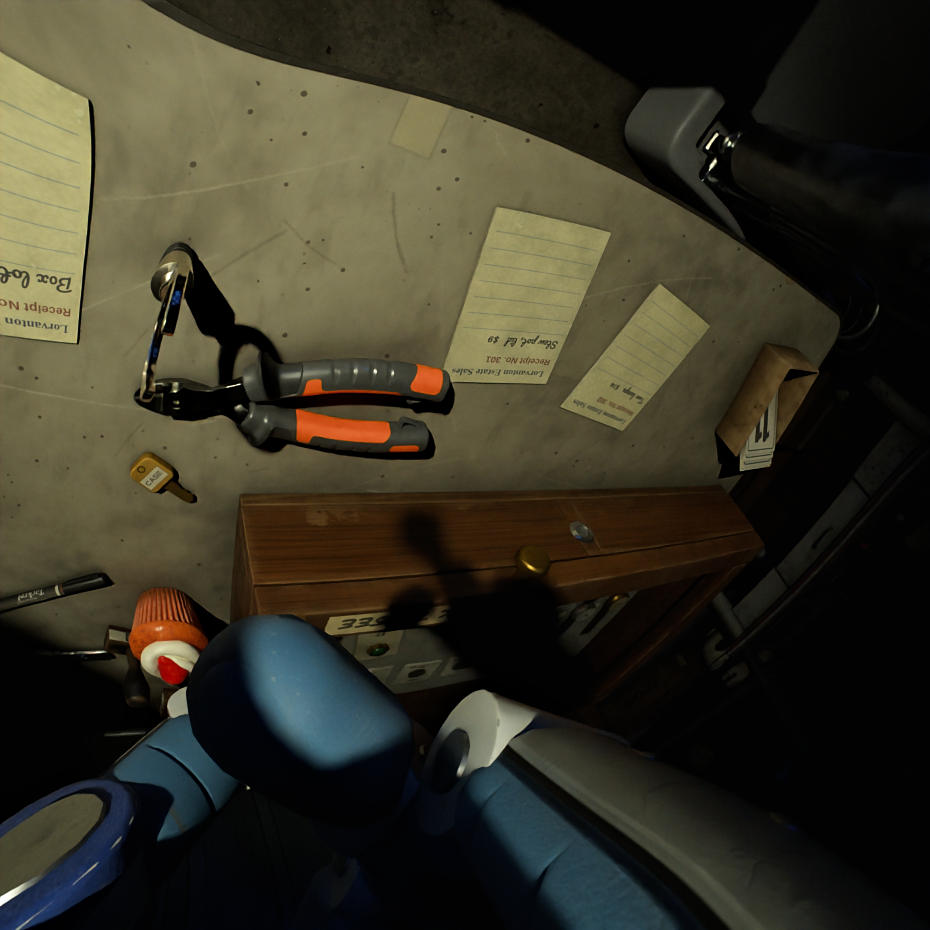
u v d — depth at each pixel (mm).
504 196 287
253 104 198
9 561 322
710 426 543
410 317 326
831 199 654
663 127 875
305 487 395
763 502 2317
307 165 234
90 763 1380
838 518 1365
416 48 753
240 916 1259
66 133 177
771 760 1840
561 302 356
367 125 229
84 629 410
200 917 1230
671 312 399
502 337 361
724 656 1939
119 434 297
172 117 188
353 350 328
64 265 210
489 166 270
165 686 530
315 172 239
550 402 426
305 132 220
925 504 1219
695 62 817
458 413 399
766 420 531
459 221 290
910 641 1556
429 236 291
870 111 819
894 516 1293
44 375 245
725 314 425
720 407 525
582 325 380
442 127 243
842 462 1934
